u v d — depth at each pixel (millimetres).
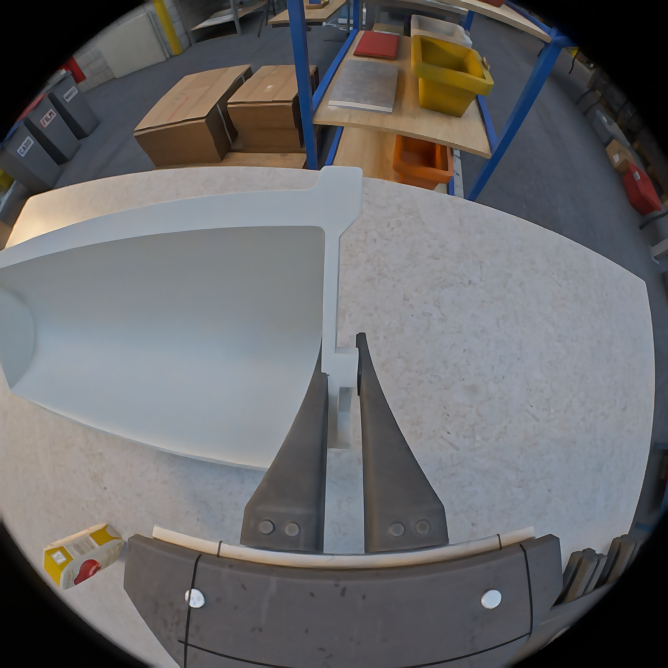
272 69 865
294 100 800
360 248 267
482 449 220
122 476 219
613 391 222
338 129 965
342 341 247
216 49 1701
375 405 101
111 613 164
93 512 206
